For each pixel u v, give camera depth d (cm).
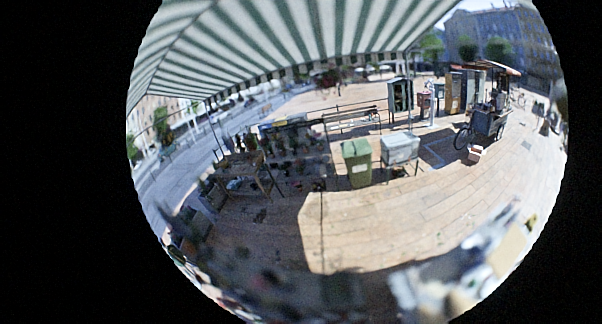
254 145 234.7
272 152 207.4
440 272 33.5
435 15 101.3
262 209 193.8
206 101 187.4
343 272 56.2
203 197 143.0
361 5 92.5
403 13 103.9
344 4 89.6
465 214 121.1
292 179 214.4
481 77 398.3
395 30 139.4
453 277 24.7
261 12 71.1
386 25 127.5
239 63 133.2
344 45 170.9
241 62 133.0
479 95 427.3
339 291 39.9
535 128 160.7
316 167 211.5
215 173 175.8
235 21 65.3
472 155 214.2
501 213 43.5
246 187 216.8
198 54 71.2
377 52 204.8
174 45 32.4
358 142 226.2
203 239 32.1
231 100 192.0
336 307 33.2
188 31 36.3
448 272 30.1
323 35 137.7
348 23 119.9
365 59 211.0
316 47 162.6
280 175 226.7
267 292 29.0
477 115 256.1
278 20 89.4
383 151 214.7
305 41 140.4
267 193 205.3
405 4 89.2
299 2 76.5
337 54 198.4
